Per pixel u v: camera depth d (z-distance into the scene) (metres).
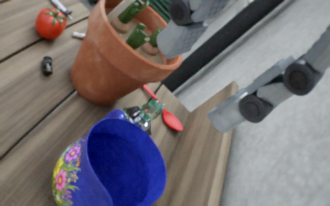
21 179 0.280
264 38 0.711
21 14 0.422
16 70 0.358
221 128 0.127
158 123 0.521
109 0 0.390
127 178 0.329
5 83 0.333
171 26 0.127
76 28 0.509
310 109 0.311
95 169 0.343
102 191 0.218
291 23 0.619
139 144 0.302
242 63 0.700
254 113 0.109
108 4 0.401
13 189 0.265
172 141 0.519
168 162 0.478
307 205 0.205
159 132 0.508
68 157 0.254
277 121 0.357
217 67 0.886
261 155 0.328
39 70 0.390
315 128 0.277
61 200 0.254
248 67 0.636
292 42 0.525
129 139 0.302
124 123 0.288
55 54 0.432
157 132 0.504
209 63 1.039
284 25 0.653
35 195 0.281
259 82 0.104
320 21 0.478
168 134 0.523
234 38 0.863
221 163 0.346
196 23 0.127
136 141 0.302
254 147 0.356
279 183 0.260
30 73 0.374
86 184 0.232
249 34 0.888
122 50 0.331
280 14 0.765
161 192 0.259
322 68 0.086
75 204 0.241
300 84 0.089
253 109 0.109
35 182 0.291
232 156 0.384
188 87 0.999
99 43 0.339
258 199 0.267
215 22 2.122
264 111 0.106
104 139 0.314
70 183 0.239
